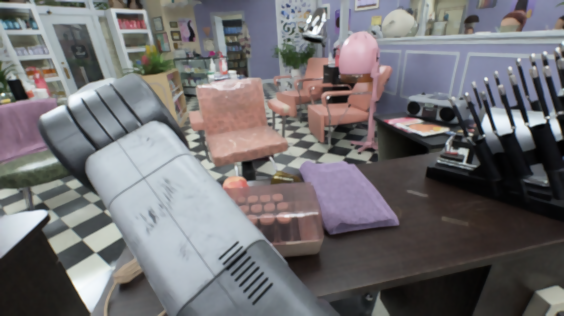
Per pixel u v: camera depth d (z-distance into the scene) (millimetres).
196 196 184
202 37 7217
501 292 667
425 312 887
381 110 3573
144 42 6633
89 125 201
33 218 779
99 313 477
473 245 564
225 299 151
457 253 547
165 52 6771
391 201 732
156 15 6412
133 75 233
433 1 9890
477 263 533
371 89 2763
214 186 193
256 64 7782
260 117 2155
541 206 631
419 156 982
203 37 7222
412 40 2775
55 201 2269
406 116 2062
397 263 534
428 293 857
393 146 2219
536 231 589
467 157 749
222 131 2067
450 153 775
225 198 189
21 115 1924
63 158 192
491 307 689
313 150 2910
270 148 1778
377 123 2131
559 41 1544
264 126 2151
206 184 191
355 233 624
